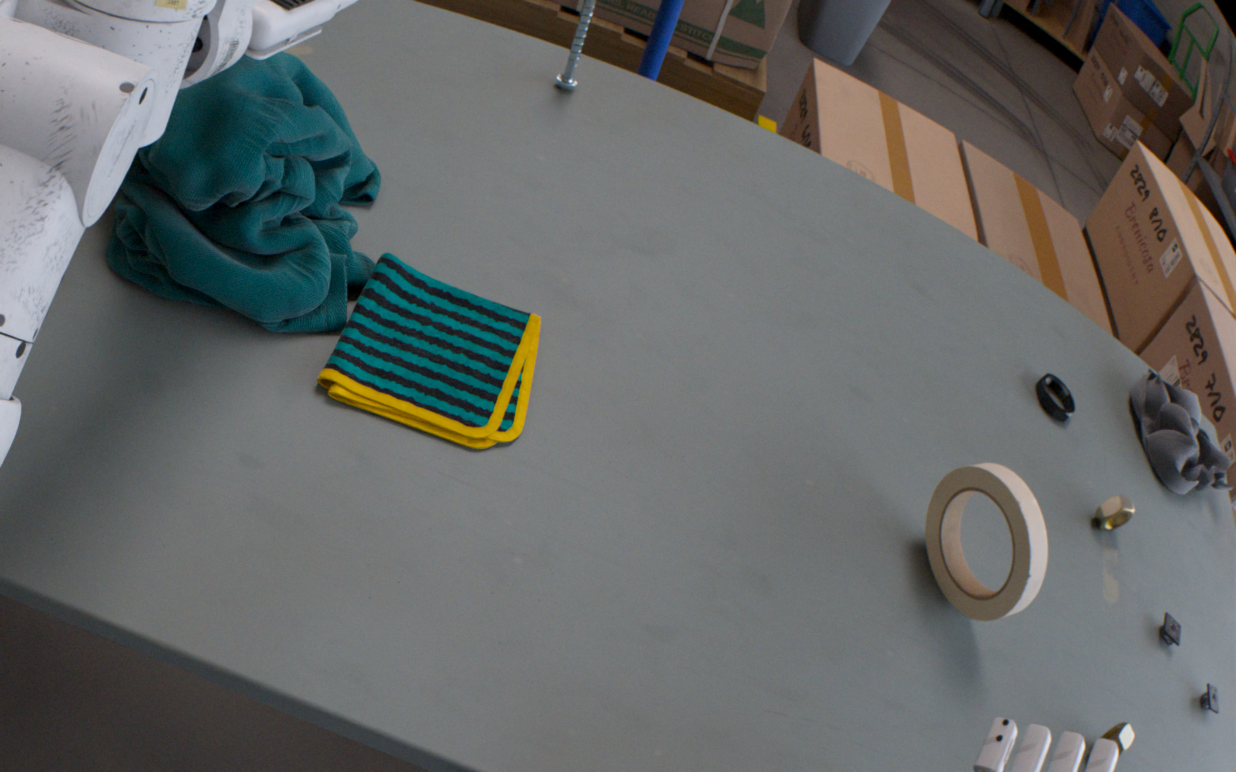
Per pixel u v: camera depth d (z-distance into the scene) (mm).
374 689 582
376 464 647
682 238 747
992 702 570
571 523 629
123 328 697
